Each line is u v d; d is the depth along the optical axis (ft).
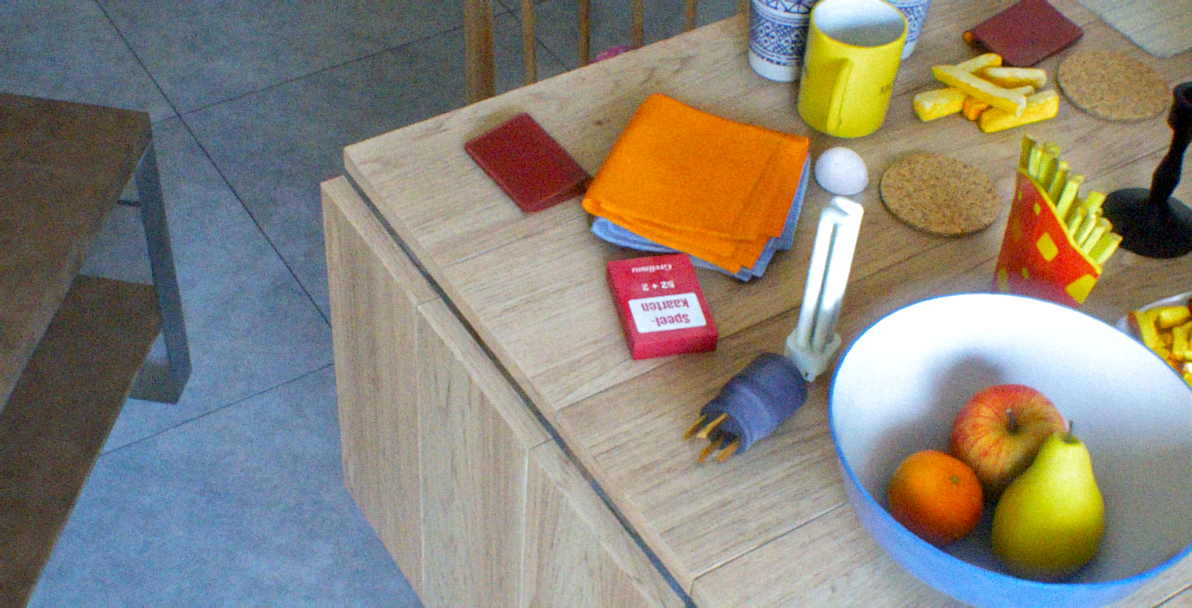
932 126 4.677
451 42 9.060
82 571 6.448
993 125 4.641
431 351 4.228
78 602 6.345
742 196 4.280
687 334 3.957
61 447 6.200
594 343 4.005
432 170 4.443
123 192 6.456
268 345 7.362
